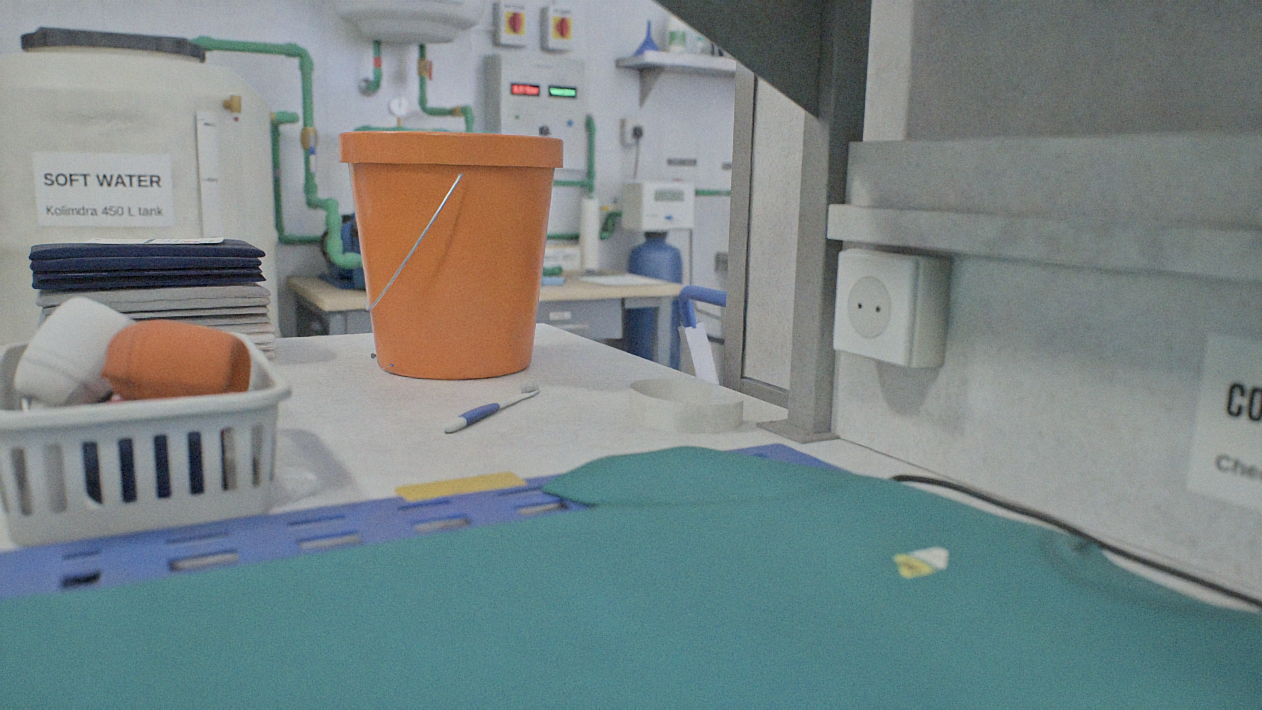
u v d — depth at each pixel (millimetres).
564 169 3268
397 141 1018
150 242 1138
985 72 811
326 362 1190
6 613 463
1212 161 576
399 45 3047
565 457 815
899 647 458
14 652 425
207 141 2211
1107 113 716
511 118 3142
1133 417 634
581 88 3243
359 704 398
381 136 1023
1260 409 562
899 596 515
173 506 626
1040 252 662
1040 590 525
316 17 2914
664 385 1012
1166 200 603
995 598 515
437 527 648
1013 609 502
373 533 600
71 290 1113
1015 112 787
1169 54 671
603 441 867
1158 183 607
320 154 2990
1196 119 658
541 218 1123
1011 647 461
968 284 747
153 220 2158
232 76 2361
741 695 413
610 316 2967
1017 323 710
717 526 613
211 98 2217
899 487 688
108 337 714
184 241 1166
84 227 2106
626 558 558
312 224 3015
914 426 809
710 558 561
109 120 2083
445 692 409
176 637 450
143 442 606
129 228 2137
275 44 2650
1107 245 617
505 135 1036
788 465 750
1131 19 694
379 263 1085
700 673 430
